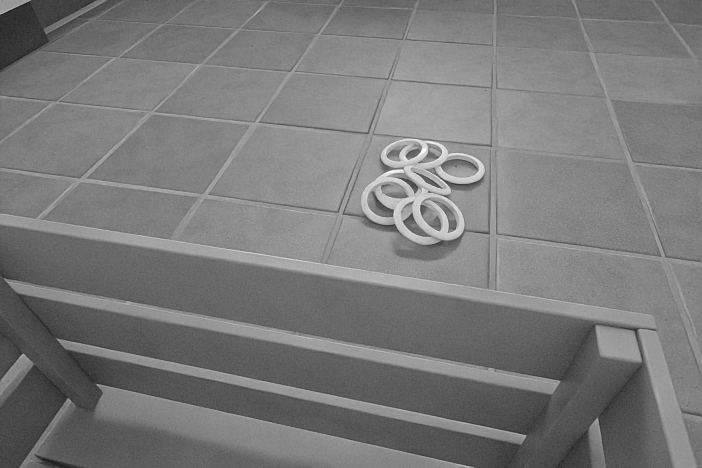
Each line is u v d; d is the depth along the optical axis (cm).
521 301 22.1
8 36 98.6
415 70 94.1
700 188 65.3
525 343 23.6
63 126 81.0
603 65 94.2
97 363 38.6
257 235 60.1
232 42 106.8
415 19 114.7
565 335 22.5
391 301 23.7
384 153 71.4
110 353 37.7
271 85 90.8
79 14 121.2
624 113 80.4
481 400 28.7
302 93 87.9
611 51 98.8
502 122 79.2
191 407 42.1
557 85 88.2
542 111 81.6
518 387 26.9
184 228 61.5
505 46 102.2
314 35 108.5
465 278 54.2
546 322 22.1
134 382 39.8
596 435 24.8
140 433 40.5
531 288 52.9
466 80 90.4
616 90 86.4
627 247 57.3
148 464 38.6
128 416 41.6
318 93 87.7
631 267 54.9
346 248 58.2
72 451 39.5
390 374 29.0
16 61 101.4
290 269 23.8
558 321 21.9
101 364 38.6
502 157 71.7
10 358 34.9
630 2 120.6
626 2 120.7
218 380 35.8
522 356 24.5
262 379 33.7
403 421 33.3
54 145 76.6
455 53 99.6
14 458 36.5
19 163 73.1
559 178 67.5
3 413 34.9
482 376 27.5
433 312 23.5
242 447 39.5
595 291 52.4
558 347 23.3
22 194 67.4
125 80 93.5
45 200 66.3
